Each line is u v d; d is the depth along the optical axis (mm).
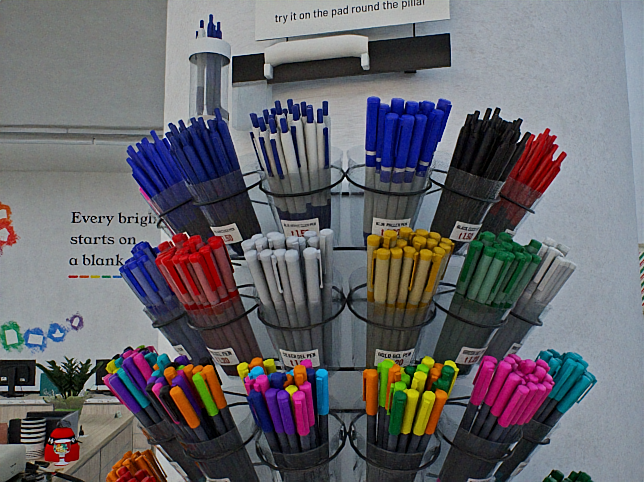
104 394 6924
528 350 806
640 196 3712
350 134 831
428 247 550
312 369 539
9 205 10150
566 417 816
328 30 818
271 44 888
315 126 568
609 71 964
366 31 844
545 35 877
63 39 5310
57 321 10019
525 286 655
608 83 956
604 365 865
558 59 883
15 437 3957
